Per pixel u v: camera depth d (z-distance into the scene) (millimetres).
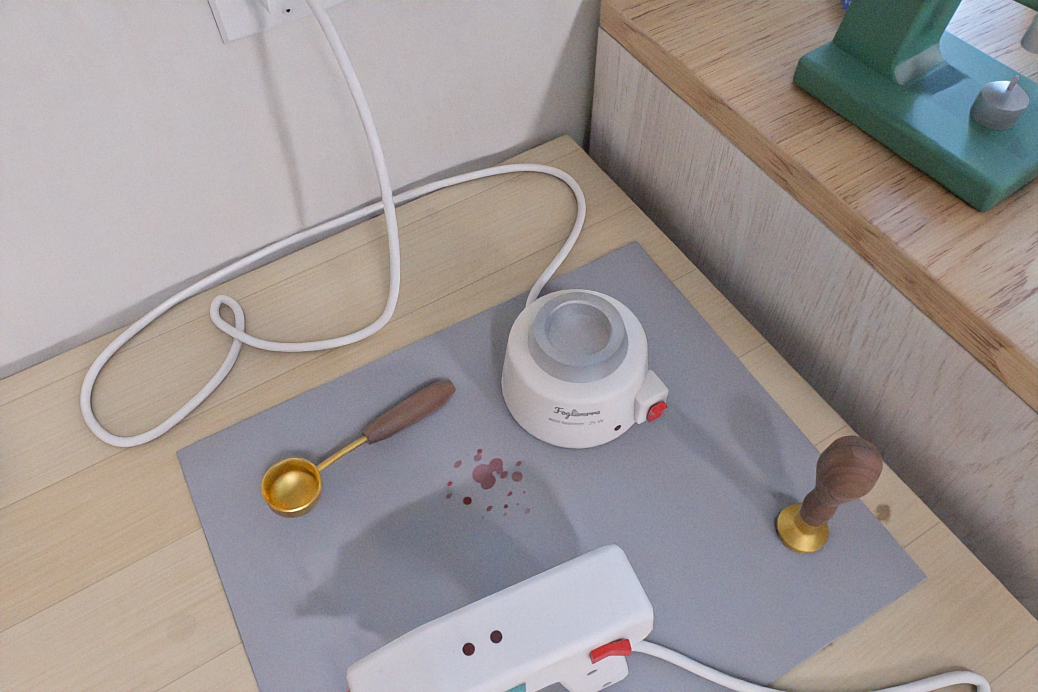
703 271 530
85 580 390
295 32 416
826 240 412
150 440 431
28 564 395
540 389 393
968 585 381
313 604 379
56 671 366
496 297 484
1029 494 369
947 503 421
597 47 520
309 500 407
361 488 413
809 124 420
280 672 362
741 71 445
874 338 413
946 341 371
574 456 421
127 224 445
